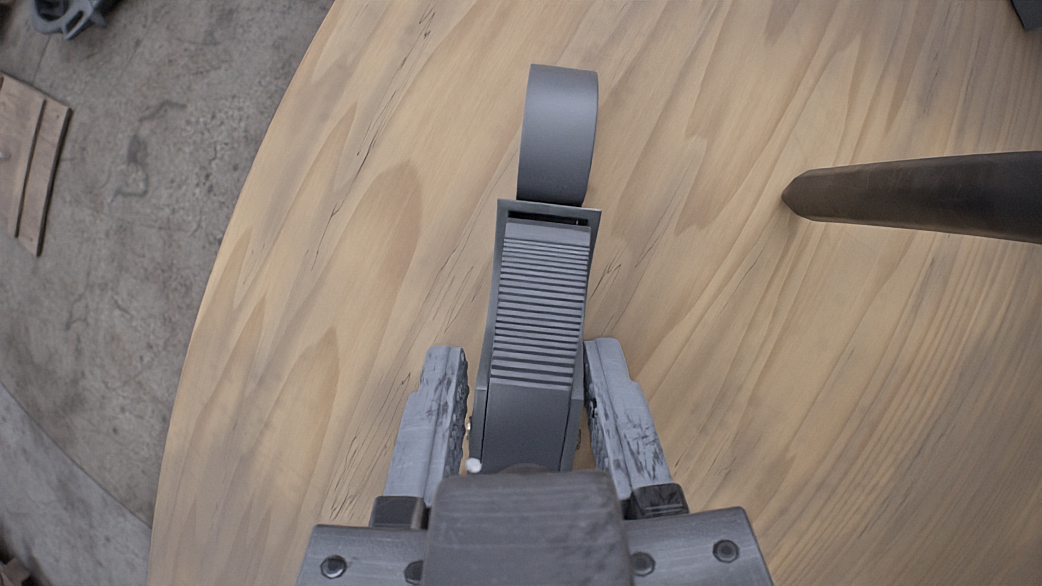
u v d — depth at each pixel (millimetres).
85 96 1028
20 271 1120
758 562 63
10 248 1109
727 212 157
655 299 163
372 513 85
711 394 167
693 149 155
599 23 149
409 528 81
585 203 159
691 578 63
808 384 166
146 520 1234
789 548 177
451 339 167
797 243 158
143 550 1261
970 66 143
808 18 145
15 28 987
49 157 1028
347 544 71
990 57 141
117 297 1115
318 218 162
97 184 1067
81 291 1118
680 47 149
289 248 164
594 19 149
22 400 1199
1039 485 173
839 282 159
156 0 985
